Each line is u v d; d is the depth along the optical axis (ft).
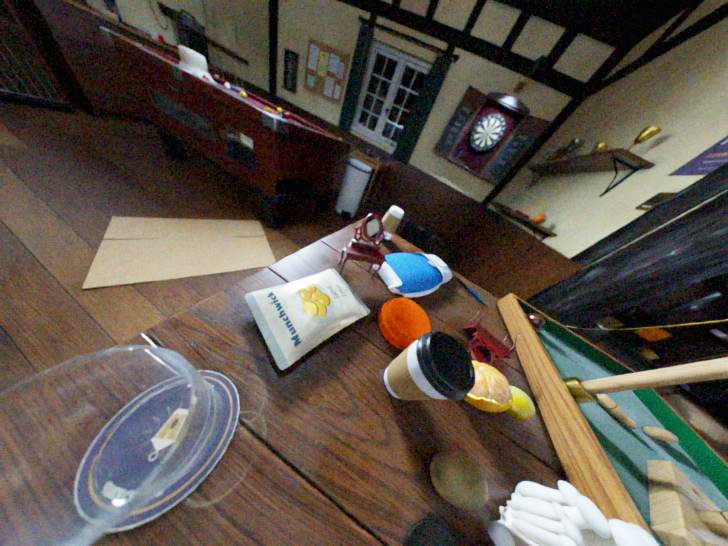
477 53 6.511
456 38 6.544
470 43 6.455
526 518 0.451
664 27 4.114
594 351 1.516
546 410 0.873
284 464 0.437
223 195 5.151
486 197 8.892
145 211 3.555
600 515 0.392
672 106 2.768
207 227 3.915
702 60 2.731
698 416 7.295
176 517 0.324
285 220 5.481
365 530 0.408
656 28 4.346
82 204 3.079
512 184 7.409
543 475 0.663
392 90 8.488
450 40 6.640
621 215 2.552
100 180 3.670
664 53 3.615
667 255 1.815
